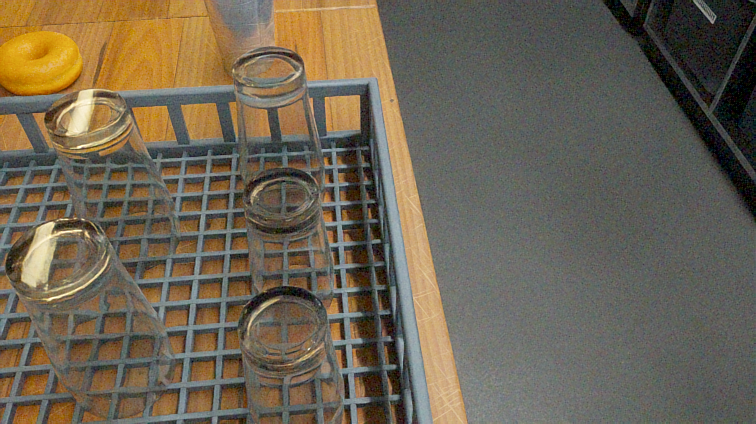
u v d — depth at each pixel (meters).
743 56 1.839
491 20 2.562
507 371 1.529
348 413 0.487
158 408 0.489
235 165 0.651
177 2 0.882
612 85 2.282
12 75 0.711
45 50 0.750
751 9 1.813
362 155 0.679
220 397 0.486
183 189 0.633
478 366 1.537
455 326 1.611
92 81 0.761
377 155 0.568
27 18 0.852
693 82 2.090
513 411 1.462
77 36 0.825
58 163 0.651
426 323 0.541
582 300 1.667
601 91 2.259
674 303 1.662
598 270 1.732
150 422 0.469
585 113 2.177
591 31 2.514
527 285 1.697
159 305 0.537
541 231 1.823
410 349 0.428
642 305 1.657
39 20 0.849
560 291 1.685
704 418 1.454
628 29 2.526
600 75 2.322
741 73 1.885
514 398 1.483
